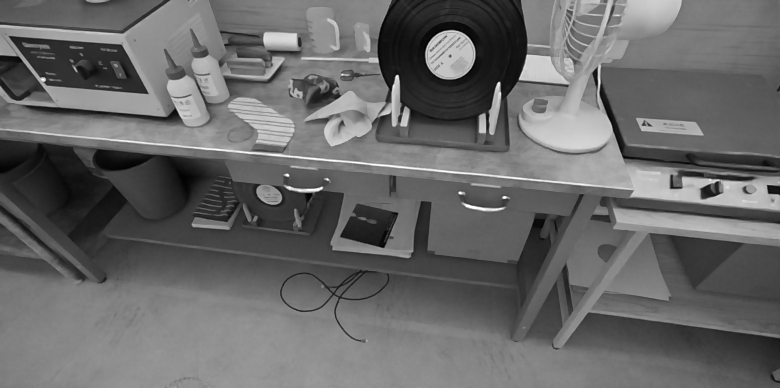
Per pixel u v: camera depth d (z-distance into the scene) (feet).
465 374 4.451
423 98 2.835
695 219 2.781
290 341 4.744
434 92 2.791
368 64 3.698
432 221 4.483
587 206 2.886
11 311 5.078
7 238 5.039
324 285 5.266
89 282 5.349
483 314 4.947
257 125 3.036
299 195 4.828
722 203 2.706
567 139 2.787
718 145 2.772
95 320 4.969
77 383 4.454
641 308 4.087
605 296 4.187
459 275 4.734
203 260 5.567
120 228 5.310
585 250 4.567
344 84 3.460
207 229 5.276
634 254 4.519
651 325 4.815
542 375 4.430
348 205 5.401
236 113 3.148
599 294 3.666
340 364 4.548
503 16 2.388
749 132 2.866
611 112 3.110
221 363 4.575
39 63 2.887
